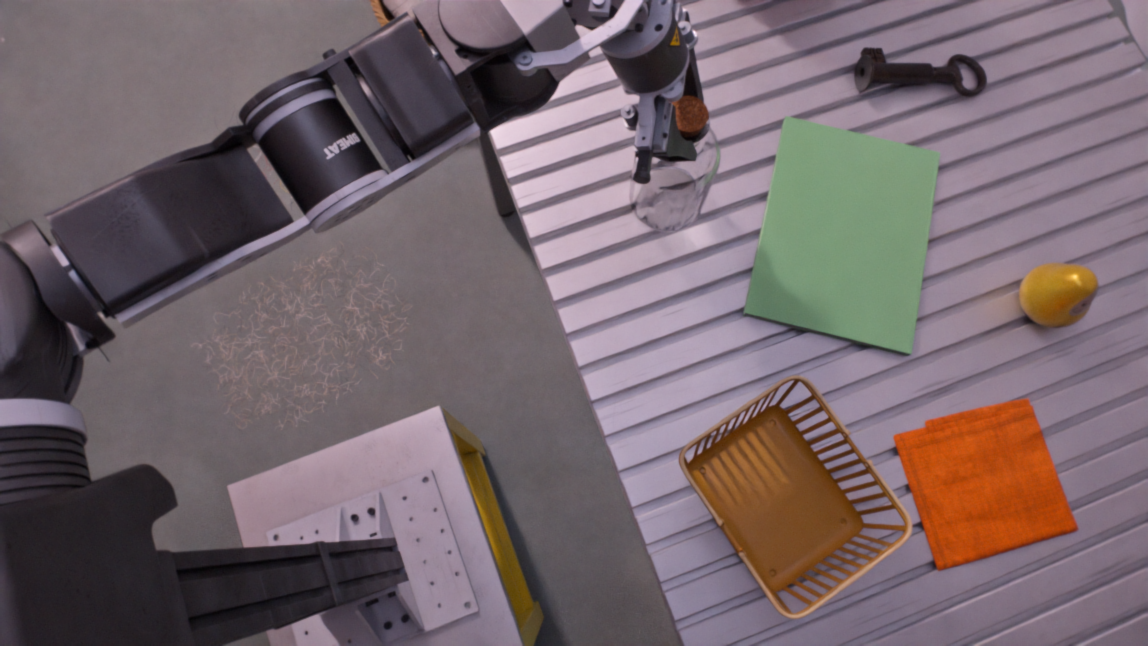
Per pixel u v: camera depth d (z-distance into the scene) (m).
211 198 0.422
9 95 1.729
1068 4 0.853
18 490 0.328
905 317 0.746
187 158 0.422
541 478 1.505
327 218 0.447
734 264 0.771
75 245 0.374
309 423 1.533
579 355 0.747
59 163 1.683
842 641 0.679
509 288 1.607
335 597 0.697
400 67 0.436
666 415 0.743
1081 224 0.796
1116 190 0.793
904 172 0.787
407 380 1.556
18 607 0.282
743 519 0.703
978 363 0.745
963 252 0.775
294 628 0.981
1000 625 0.693
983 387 0.738
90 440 1.523
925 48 0.851
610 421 0.730
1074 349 0.748
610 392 0.737
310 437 1.526
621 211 0.796
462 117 0.444
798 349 0.748
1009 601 0.687
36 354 0.359
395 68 0.436
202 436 1.526
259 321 1.588
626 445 0.724
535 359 1.567
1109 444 0.736
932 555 0.698
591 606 1.443
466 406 1.542
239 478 1.504
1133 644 0.677
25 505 0.309
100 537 0.349
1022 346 0.749
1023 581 0.691
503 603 0.999
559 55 0.436
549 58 0.437
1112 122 0.814
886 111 0.816
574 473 1.508
